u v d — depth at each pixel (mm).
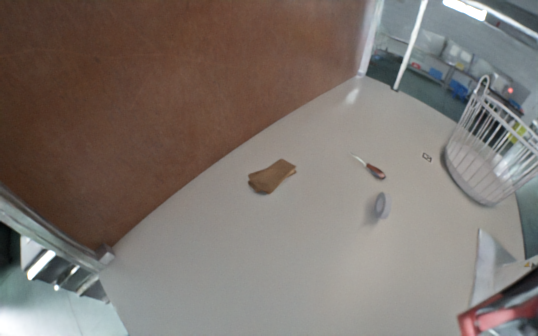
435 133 806
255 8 371
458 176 562
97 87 231
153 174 440
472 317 118
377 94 999
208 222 485
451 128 870
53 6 98
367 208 524
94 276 636
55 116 190
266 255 441
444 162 672
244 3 341
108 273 377
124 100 288
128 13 193
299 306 373
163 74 322
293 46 564
